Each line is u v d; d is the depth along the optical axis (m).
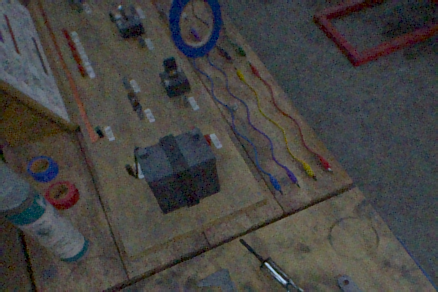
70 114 0.630
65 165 0.608
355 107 1.855
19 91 0.545
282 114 0.640
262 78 0.682
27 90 0.566
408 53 2.012
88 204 0.572
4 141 0.636
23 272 0.524
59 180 0.595
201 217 0.531
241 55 0.713
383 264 0.508
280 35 2.125
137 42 0.712
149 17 0.745
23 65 0.604
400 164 1.686
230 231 0.540
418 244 1.504
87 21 0.745
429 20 2.122
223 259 0.521
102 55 0.699
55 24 0.744
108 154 0.591
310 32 2.126
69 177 0.597
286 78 1.967
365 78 1.943
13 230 0.556
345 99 1.882
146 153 0.466
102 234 0.547
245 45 0.725
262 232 0.537
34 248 0.541
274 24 2.171
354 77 1.950
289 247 0.525
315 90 1.919
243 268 0.513
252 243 0.530
